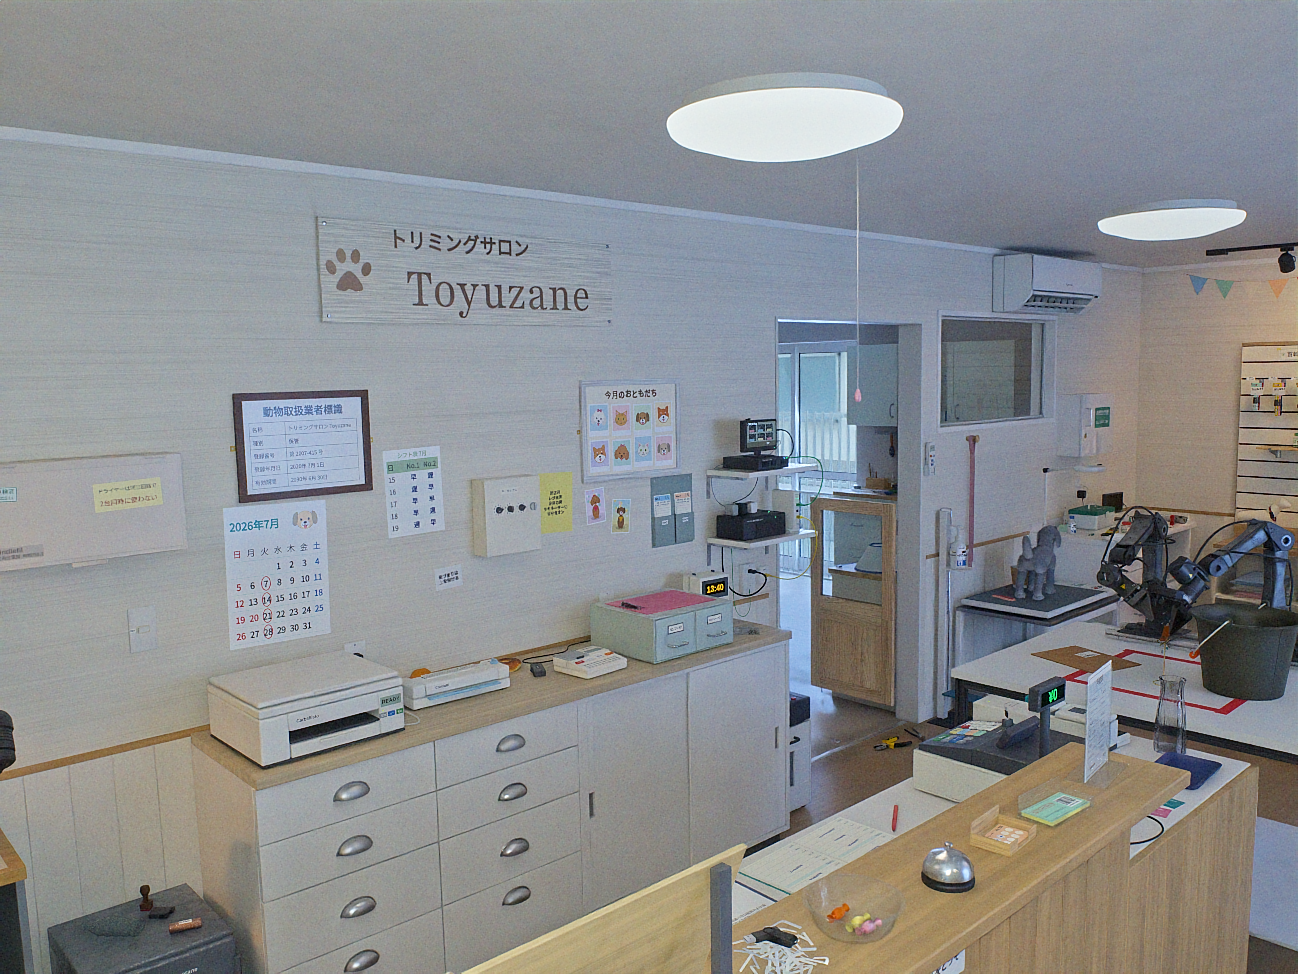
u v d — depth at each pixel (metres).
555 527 3.645
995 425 5.593
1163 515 6.311
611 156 2.965
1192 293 6.520
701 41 1.940
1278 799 4.266
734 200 3.779
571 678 3.290
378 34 1.859
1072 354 6.162
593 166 3.104
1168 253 5.848
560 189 3.481
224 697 2.692
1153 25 1.881
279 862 2.570
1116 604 5.542
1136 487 6.893
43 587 2.573
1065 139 2.838
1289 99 2.424
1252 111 2.539
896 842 1.774
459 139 2.709
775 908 1.564
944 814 1.881
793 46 1.980
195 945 2.531
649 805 3.454
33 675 2.571
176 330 2.745
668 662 3.450
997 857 1.710
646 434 3.896
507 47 1.952
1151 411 6.776
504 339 3.447
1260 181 3.535
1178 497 6.699
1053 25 1.876
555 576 3.662
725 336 4.154
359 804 2.708
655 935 1.162
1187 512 6.662
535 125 2.575
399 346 3.190
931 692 5.370
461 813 2.925
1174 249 5.645
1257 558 6.370
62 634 2.610
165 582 2.772
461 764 2.914
